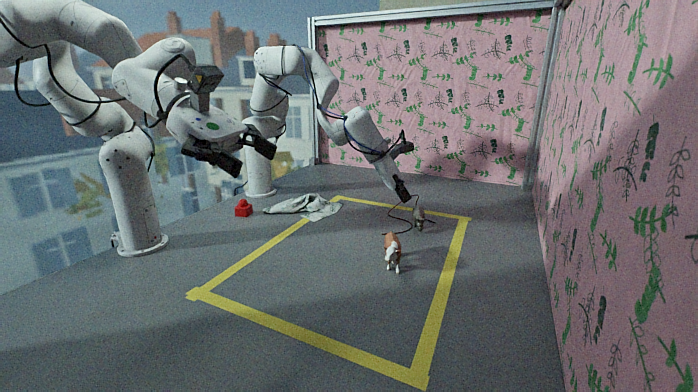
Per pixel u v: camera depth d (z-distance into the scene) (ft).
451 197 4.307
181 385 1.666
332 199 4.235
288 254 2.910
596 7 2.234
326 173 5.403
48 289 2.427
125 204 2.765
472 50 4.531
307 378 1.705
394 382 1.683
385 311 2.196
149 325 2.072
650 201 1.045
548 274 2.507
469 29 4.475
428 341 1.944
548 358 1.827
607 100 1.665
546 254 2.716
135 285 2.474
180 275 2.599
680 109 0.947
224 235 3.263
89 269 2.682
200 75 1.676
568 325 1.759
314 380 1.694
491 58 4.459
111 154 2.599
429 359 1.820
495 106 4.604
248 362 1.801
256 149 1.987
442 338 1.968
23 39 1.907
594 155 1.750
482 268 2.694
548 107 4.078
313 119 5.806
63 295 2.360
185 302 2.285
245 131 1.921
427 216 3.713
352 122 2.917
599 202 1.550
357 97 5.460
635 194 1.165
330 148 5.967
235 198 4.274
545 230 2.941
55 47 2.330
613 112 1.542
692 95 0.895
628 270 1.129
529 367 1.770
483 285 2.472
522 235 3.262
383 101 5.286
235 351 1.874
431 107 4.987
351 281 2.522
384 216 3.713
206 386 1.661
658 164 1.029
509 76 4.428
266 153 1.970
